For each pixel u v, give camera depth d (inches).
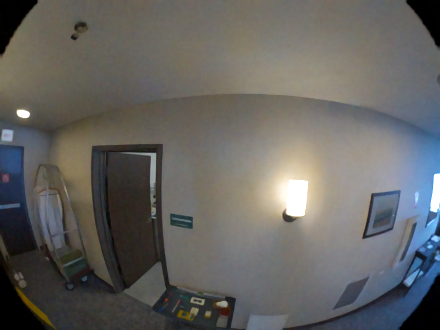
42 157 58.26
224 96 41.05
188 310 30.83
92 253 52.03
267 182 38.49
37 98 20.77
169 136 43.65
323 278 33.52
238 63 26.04
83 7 5.65
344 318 26.20
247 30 16.82
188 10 12.87
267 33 16.87
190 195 42.03
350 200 33.66
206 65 27.12
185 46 20.86
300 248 36.01
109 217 56.46
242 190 39.57
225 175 40.45
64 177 57.12
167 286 42.72
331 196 35.02
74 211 49.26
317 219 35.55
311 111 36.64
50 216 46.41
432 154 20.56
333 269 33.08
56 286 23.98
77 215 53.94
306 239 35.84
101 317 25.97
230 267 39.43
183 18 14.31
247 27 16.17
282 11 11.88
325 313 30.91
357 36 10.63
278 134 38.27
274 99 38.58
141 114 45.94
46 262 34.24
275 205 37.92
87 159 51.56
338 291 31.33
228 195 40.18
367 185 32.48
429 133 21.34
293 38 16.72
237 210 39.65
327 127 35.71
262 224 38.34
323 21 11.20
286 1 9.96
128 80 30.10
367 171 32.65
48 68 12.90
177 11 12.80
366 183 32.60
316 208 35.77
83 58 16.64
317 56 19.35
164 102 44.42
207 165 41.37
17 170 32.98
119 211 63.06
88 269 47.68
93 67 20.84
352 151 34.00
